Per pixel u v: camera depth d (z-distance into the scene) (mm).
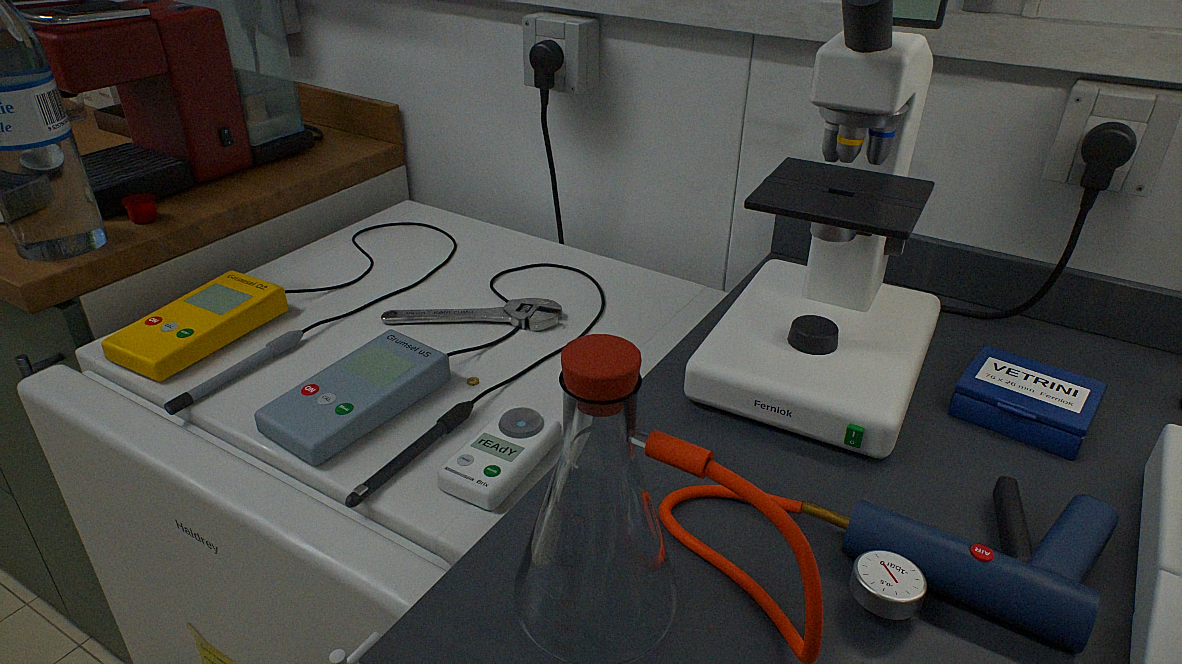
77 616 1460
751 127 956
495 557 573
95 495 858
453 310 946
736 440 687
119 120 1256
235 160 1121
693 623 528
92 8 972
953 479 649
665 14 930
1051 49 748
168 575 845
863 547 555
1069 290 833
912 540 542
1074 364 792
